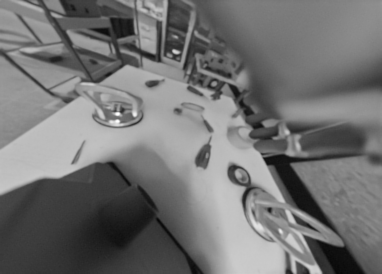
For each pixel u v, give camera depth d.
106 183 0.100
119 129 0.230
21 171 0.140
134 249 0.063
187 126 0.312
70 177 0.092
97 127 0.216
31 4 0.449
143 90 0.356
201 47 1.703
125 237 0.056
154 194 0.174
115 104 0.226
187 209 0.176
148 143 0.232
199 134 0.307
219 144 0.308
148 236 0.090
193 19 1.741
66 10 0.478
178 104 0.372
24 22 1.168
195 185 0.206
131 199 0.067
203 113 0.389
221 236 0.168
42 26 1.662
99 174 0.102
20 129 0.695
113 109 0.221
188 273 0.102
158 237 0.107
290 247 0.147
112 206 0.064
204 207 0.186
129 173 0.181
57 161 0.160
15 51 0.586
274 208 0.197
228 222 0.184
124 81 0.353
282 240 0.150
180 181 0.202
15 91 0.847
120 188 0.122
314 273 0.177
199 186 0.208
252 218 0.190
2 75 0.899
